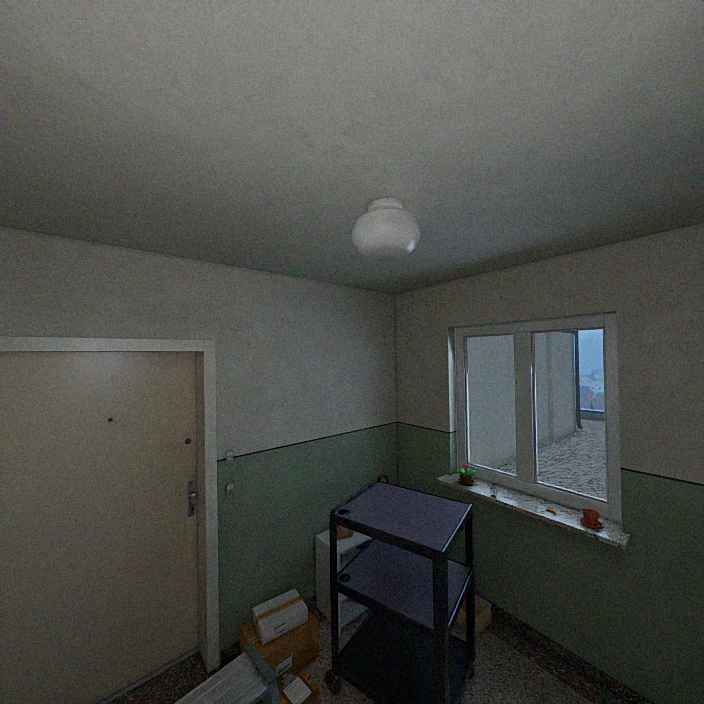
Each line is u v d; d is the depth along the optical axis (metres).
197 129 0.836
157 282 1.790
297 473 2.346
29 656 1.593
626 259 1.716
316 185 1.118
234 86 0.706
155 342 1.775
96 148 0.904
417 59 0.649
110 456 1.816
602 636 1.810
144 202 1.218
